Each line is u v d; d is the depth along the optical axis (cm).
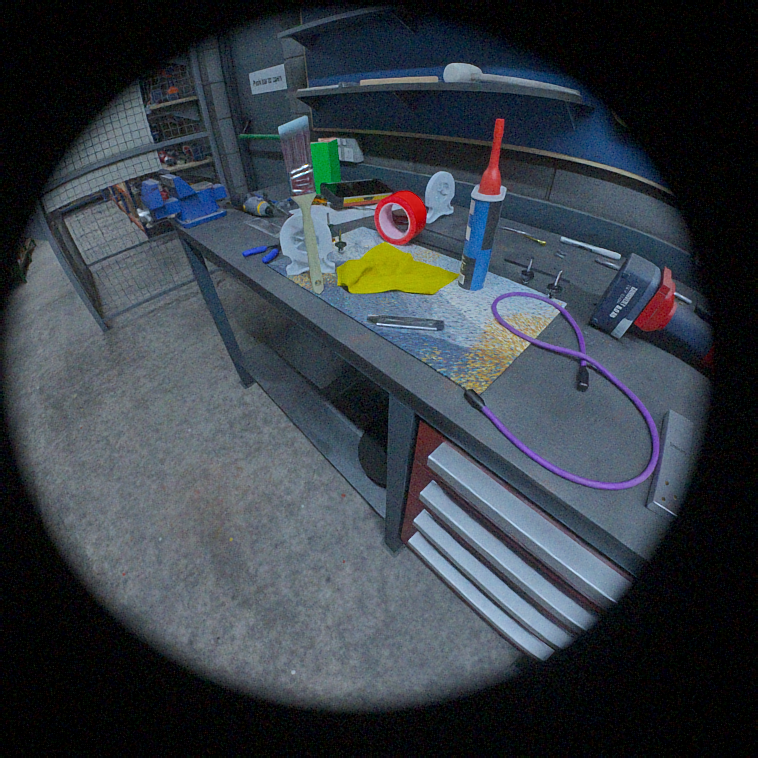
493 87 58.3
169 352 187.0
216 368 174.0
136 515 113.6
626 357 42.5
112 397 161.6
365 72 90.2
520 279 59.6
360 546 104.2
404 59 78.8
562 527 33.4
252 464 129.5
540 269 61.1
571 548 32.3
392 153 103.2
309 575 98.0
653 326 40.6
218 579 97.2
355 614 89.0
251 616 89.0
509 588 50.3
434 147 90.8
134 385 167.6
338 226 84.8
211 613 89.3
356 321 52.1
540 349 44.9
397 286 57.1
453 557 55.2
